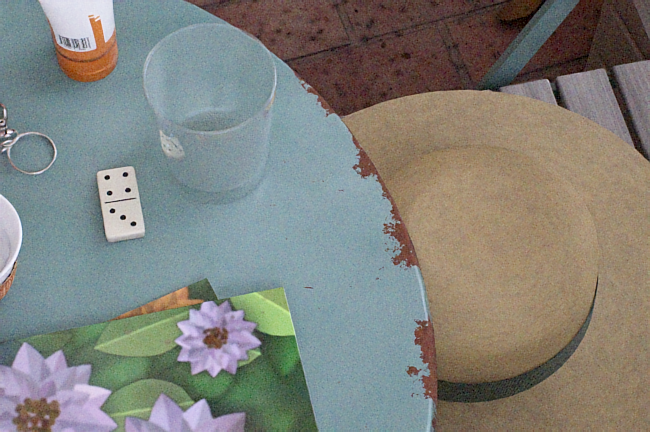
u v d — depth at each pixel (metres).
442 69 1.905
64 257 0.967
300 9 1.945
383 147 1.302
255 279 0.962
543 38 1.325
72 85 1.029
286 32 1.928
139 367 0.921
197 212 0.984
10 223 0.917
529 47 1.332
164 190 0.992
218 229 0.979
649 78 1.353
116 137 1.010
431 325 0.955
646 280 1.245
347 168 1.002
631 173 1.300
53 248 0.970
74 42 0.991
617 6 1.683
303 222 0.982
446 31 1.936
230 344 0.930
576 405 1.190
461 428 1.178
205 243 0.974
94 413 0.907
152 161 1.002
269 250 0.972
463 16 1.947
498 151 1.204
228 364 0.923
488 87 1.372
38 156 1.002
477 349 1.132
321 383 0.929
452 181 1.174
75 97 1.024
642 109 1.338
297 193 0.992
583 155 1.304
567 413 1.187
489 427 1.179
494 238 1.154
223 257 0.969
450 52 1.921
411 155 1.296
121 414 0.907
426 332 0.947
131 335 0.931
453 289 1.131
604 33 1.737
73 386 0.914
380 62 1.909
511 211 1.164
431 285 1.134
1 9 1.058
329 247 0.974
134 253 0.969
